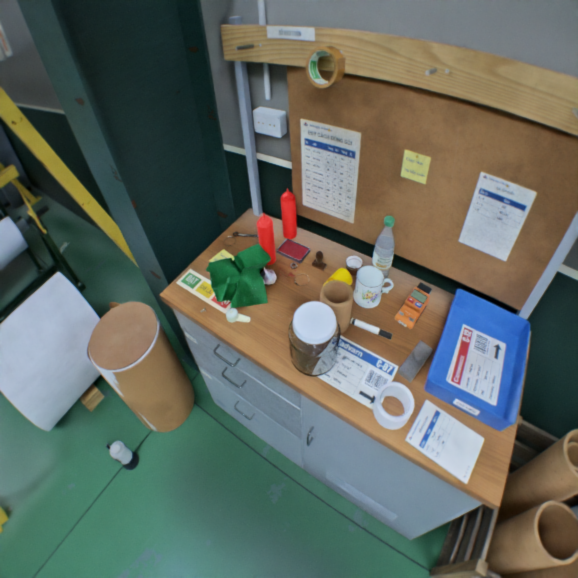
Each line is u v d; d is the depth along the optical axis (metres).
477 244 0.871
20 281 2.708
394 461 0.877
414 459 0.752
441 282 1.094
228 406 1.623
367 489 1.161
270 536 1.419
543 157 0.633
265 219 1.100
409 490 0.941
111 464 1.666
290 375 0.926
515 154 0.672
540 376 1.031
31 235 3.172
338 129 0.932
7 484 1.578
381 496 1.121
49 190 3.492
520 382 0.773
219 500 1.537
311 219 1.226
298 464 1.514
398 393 0.837
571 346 0.889
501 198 0.753
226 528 1.451
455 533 1.226
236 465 1.645
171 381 1.595
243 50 0.925
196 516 1.491
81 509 1.509
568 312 0.840
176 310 1.143
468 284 0.966
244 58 0.941
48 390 1.543
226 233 1.345
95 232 3.055
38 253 2.948
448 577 1.087
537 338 0.960
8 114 0.968
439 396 0.826
